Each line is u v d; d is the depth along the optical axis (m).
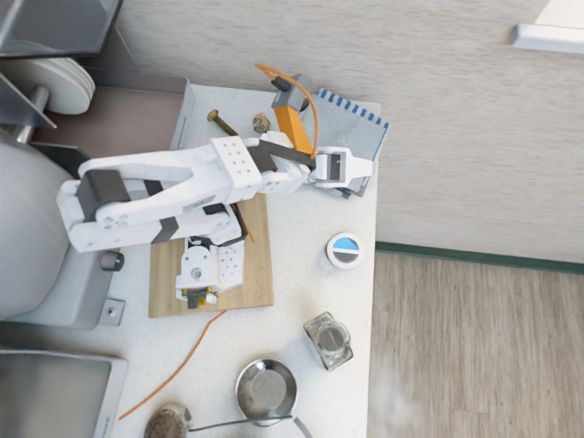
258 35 0.522
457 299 1.386
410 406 1.260
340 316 0.481
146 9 0.501
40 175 0.356
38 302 0.373
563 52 0.494
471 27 0.473
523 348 1.331
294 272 0.499
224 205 0.371
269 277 0.483
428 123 0.669
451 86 0.575
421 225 1.155
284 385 0.451
